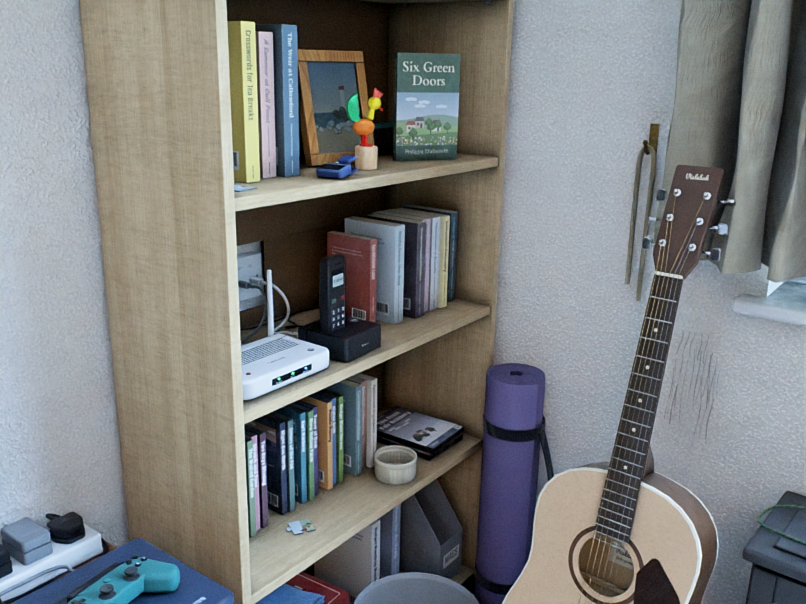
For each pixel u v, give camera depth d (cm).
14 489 124.6
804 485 147.3
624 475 128.4
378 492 158.1
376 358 141.8
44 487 128.7
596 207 159.7
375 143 156.8
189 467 125.3
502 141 161.8
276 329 152.5
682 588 122.7
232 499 120.3
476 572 182.1
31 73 114.2
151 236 117.7
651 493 126.3
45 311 123.0
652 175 148.4
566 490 135.0
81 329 128.6
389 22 171.4
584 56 154.3
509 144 168.3
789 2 120.3
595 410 170.1
